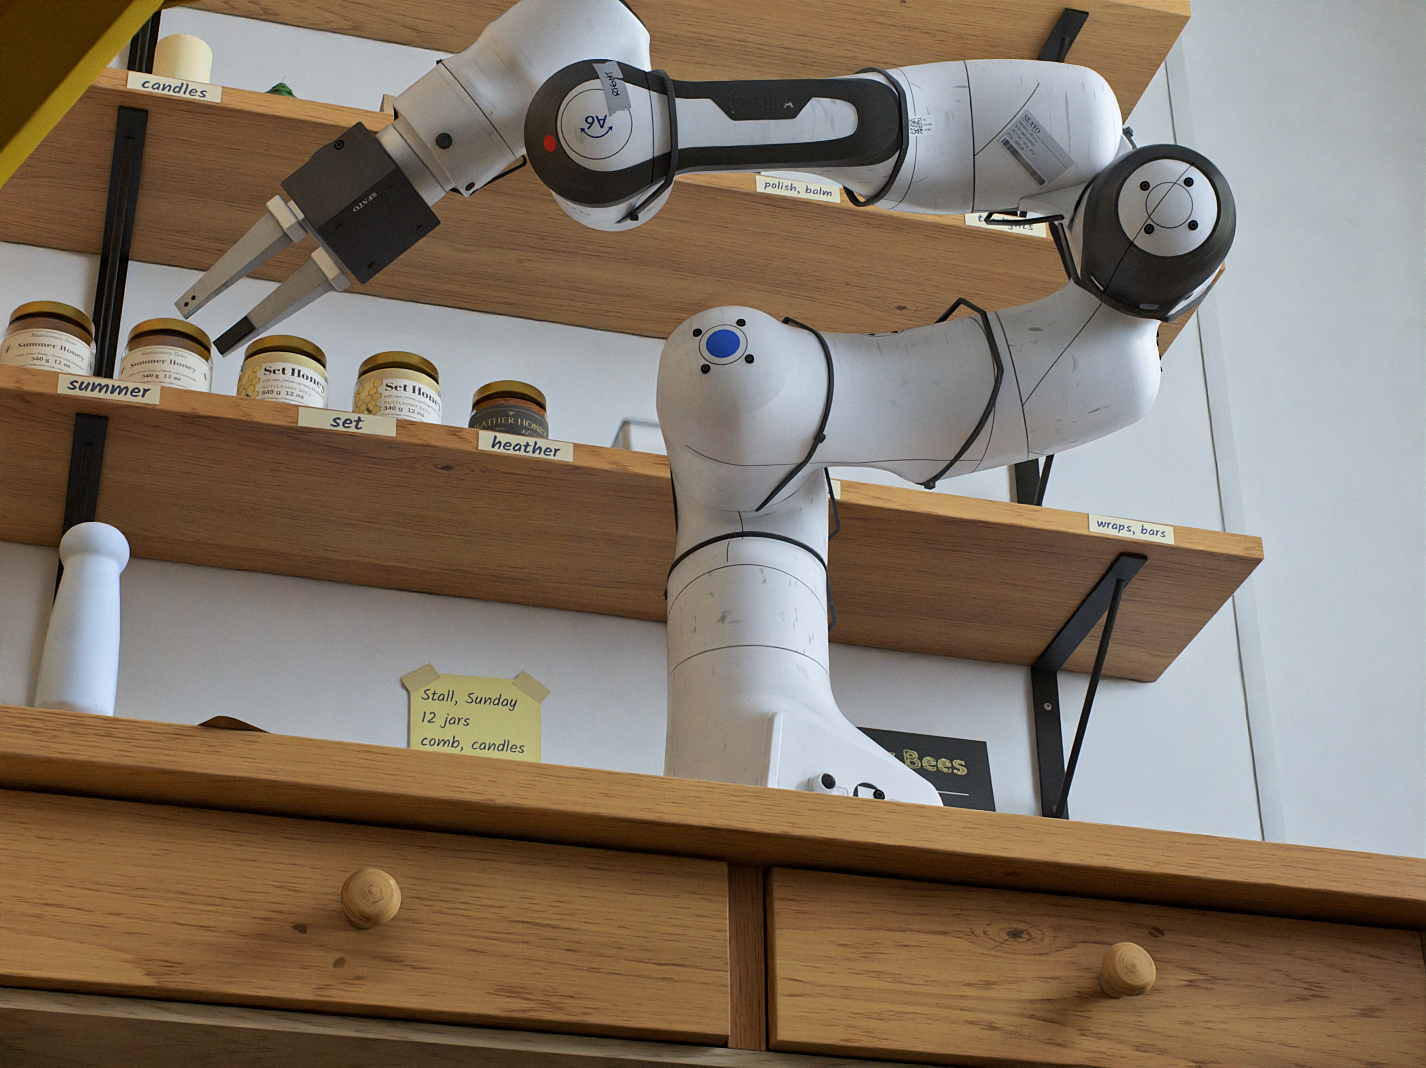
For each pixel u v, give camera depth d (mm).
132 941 1484
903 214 2290
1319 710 2432
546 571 2210
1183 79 2798
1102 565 2212
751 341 1782
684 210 2278
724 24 2517
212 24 2490
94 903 1489
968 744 2303
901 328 2432
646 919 1575
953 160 1857
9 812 1503
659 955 1566
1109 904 1666
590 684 2240
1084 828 1647
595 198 1803
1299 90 2841
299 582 2215
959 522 2149
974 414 1837
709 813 1582
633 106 1790
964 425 1839
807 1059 1573
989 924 1636
